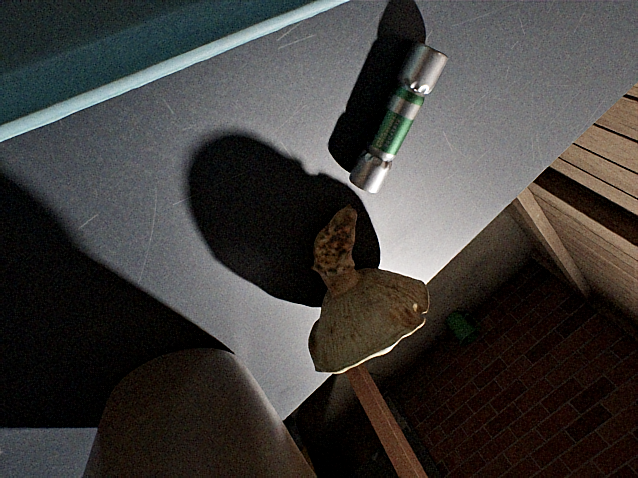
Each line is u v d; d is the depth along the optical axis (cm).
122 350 16.3
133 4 9.3
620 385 194.6
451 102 15.5
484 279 234.5
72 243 12.7
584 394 201.9
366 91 13.7
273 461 13.5
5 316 13.3
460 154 17.4
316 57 12.3
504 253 225.9
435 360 258.7
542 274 237.0
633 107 49.1
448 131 16.4
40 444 17.6
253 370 20.8
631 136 54.8
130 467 12.7
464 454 226.1
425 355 263.5
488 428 223.4
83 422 17.9
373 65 13.2
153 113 11.4
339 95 13.4
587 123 19.8
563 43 16.1
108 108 10.8
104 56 9.1
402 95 13.2
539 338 224.6
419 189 17.7
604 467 187.2
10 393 15.3
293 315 19.4
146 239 13.7
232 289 16.7
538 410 211.6
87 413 17.6
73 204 12.0
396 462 160.9
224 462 12.7
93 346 15.5
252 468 12.8
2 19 8.6
